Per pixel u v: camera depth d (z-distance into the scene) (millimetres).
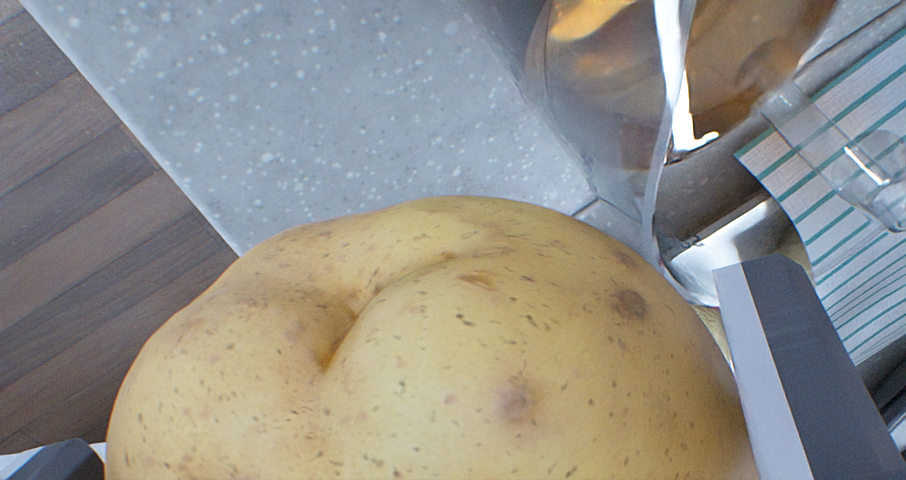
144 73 221
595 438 89
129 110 226
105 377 1459
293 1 227
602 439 89
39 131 1126
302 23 233
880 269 406
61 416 1471
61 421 1479
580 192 333
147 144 236
